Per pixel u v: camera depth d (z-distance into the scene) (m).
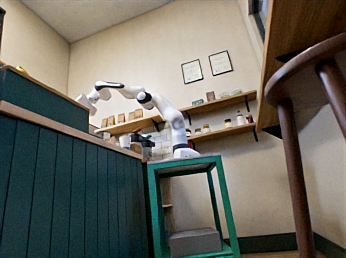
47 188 0.812
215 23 2.691
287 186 1.889
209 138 2.203
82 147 1.055
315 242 1.640
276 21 0.645
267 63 0.853
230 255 1.083
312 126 1.214
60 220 0.835
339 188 1.042
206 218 2.038
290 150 0.473
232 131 2.073
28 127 0.793
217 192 2.076
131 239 1.280
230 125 2.062
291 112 0.491
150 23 3.080
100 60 3.198
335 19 0.664
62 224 0.839
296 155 0.466
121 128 2.531
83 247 0.914
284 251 1.730
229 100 2.166
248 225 1.900
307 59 0.367
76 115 1.053
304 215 0.435
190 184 2.188
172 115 1.471
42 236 0.748
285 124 0.490
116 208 1.209
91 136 1.124
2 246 0.621
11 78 0.761
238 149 2.131
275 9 0.601
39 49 2.896
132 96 1.694
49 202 0.807
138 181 1.537
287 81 0.415
